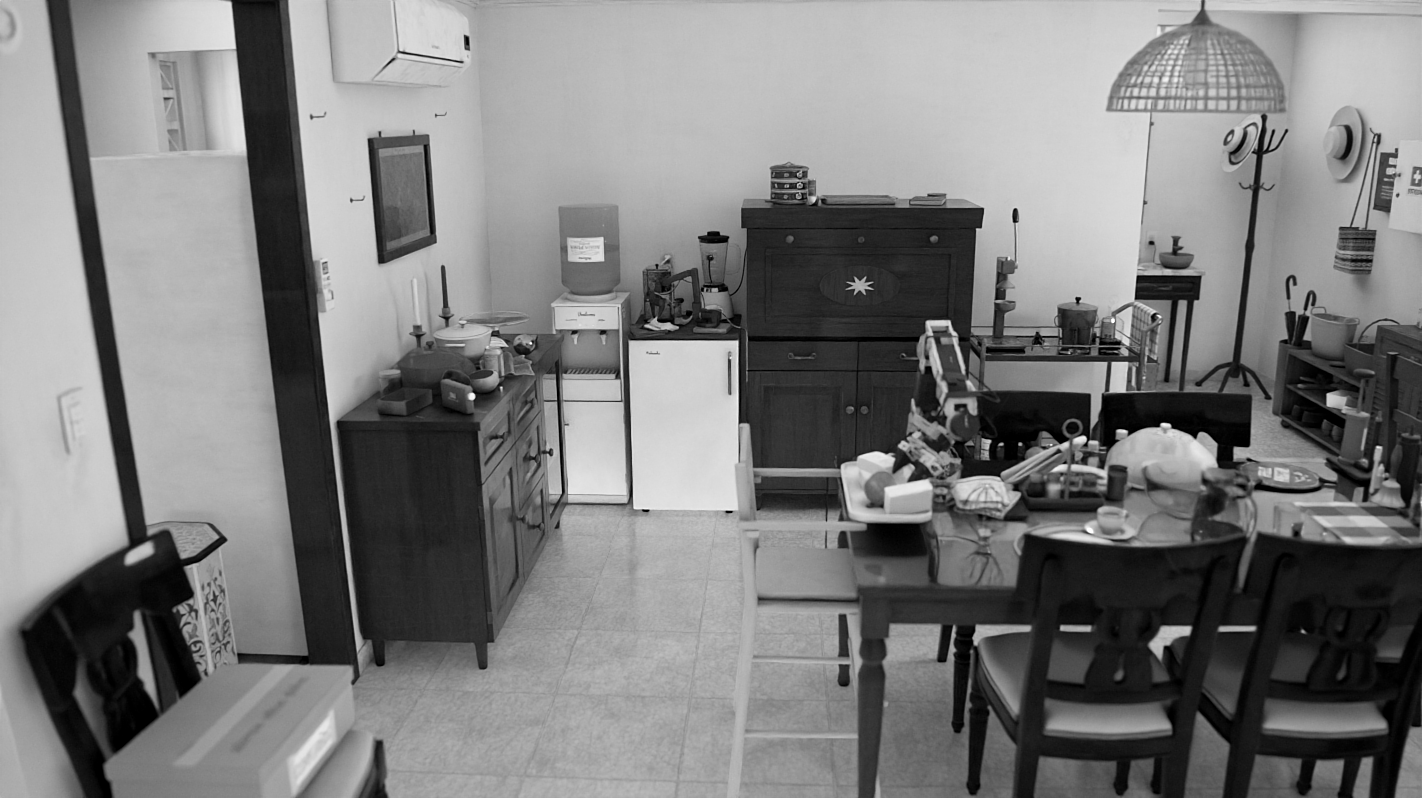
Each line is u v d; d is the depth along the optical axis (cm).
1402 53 519.0
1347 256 553.9
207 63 674.5
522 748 295.2
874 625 230.8
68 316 192.7
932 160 467.6
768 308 443.3
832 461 460.6
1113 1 445.1
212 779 180.3
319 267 299.7
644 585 398.7
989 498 262.0
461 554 324.9
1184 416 316.7
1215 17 632.2
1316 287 610.7
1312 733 220.2
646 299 441.7
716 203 478.2
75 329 194.8
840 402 453.6
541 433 400.8
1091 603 228.9
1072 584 210.1
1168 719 224.2
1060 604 213.3
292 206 288.2
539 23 461.4
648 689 325.9
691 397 449.4
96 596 196.2
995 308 455.5
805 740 298.2
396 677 333.2
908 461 262.4
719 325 451.6
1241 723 222.7
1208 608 210.2
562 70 466.3
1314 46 608.9
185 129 662.7
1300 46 626.0
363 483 320.4
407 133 377.5
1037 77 455.5
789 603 260.5
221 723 196.3
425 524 322.9
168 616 214.1
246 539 326.1
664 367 446.5
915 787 276.1
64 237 191.1
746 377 451.7
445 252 424.1
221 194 297.2
